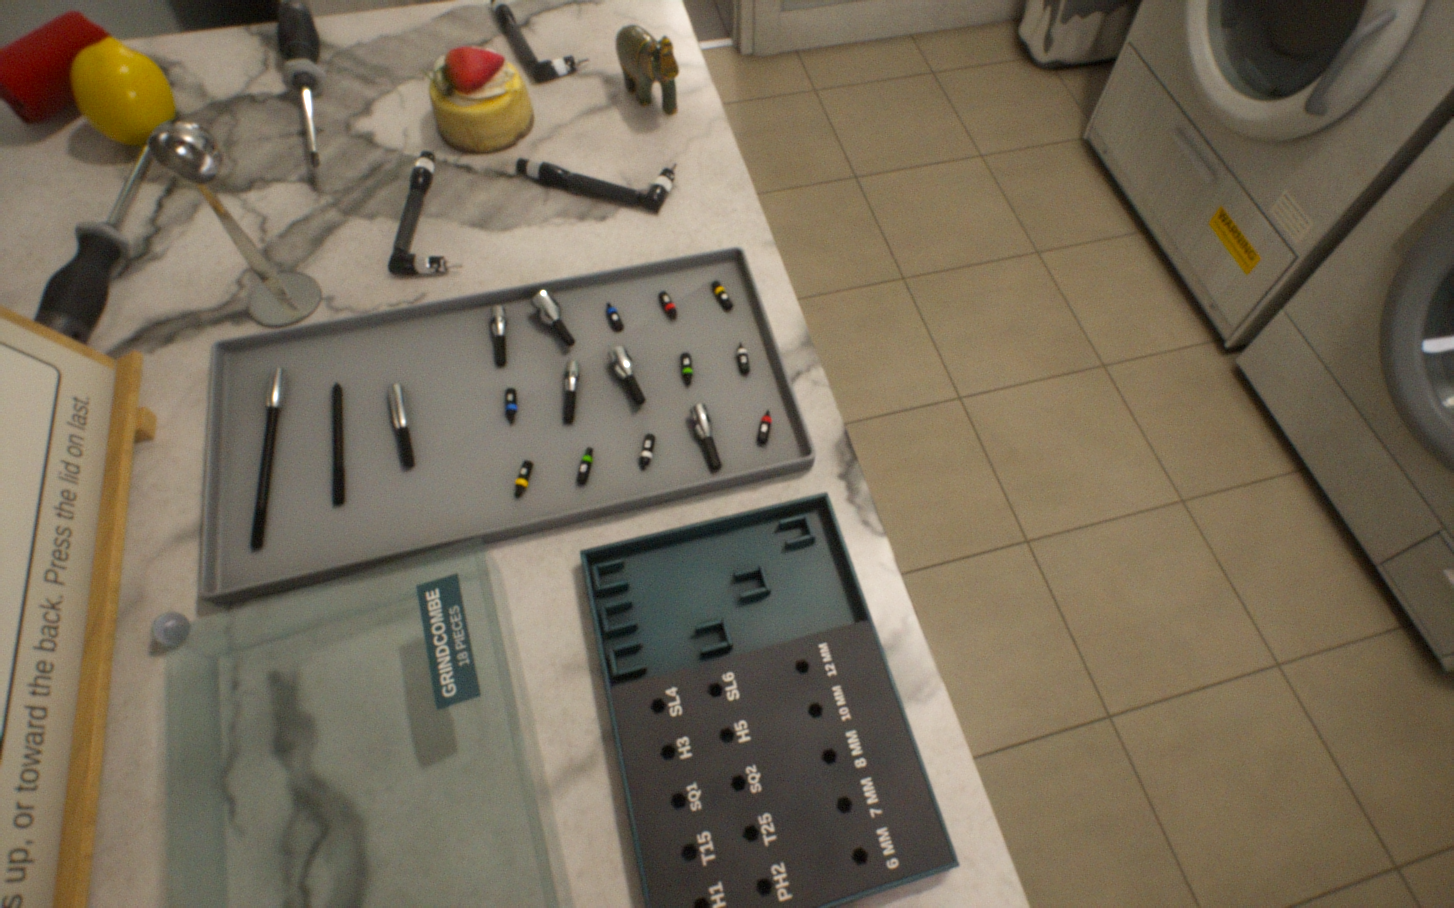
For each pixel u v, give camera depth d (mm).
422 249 606
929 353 1713
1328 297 1445
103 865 403
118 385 519
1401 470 1385
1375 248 1339
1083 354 1729
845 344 1715
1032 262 1851
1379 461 1420
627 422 536
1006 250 1866
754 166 1965
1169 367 1722
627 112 690
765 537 500
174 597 470
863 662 451
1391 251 1314
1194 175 1688
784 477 525
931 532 1511
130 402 510
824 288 1788
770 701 439
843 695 442
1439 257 1196
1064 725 1350
